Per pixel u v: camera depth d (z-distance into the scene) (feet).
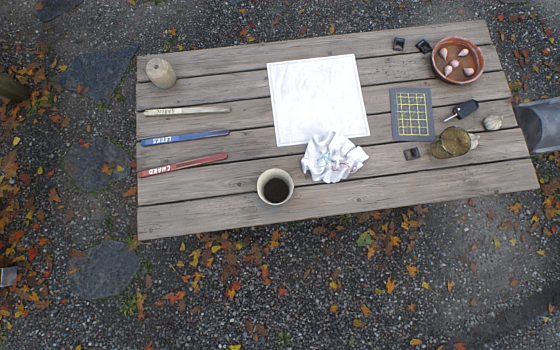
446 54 2.982
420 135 2.839
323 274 5.132
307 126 2.855
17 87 5.555
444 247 5.251
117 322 4.925
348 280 5.110
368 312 4.992
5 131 5.627
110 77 5.898
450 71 2.930
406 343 4.904
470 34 3.105
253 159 2.825
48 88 5.827
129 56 6.007
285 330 4.915
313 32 6.173
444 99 2.936
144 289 5.030
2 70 5.899
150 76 2.722
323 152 2.736
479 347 4.897
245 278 5.106
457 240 5.280
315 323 4.962
